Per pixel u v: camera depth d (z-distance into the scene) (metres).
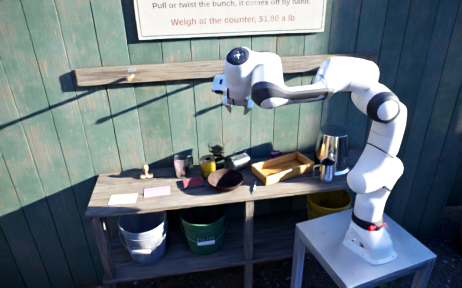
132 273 1.721
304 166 1.752
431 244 2.466
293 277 1.685
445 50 1.837
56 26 1.463
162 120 1.742
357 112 1.918
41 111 1.616
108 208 1.535
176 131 1.782
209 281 2.205
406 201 2.299
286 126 1.881
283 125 1.875
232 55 0.977
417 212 2.367
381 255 1.320
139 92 1.657
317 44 1.700
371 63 1.056
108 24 1.495
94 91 1.617
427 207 2.361
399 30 1.740
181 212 1.815
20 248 1.942
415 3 1.689
